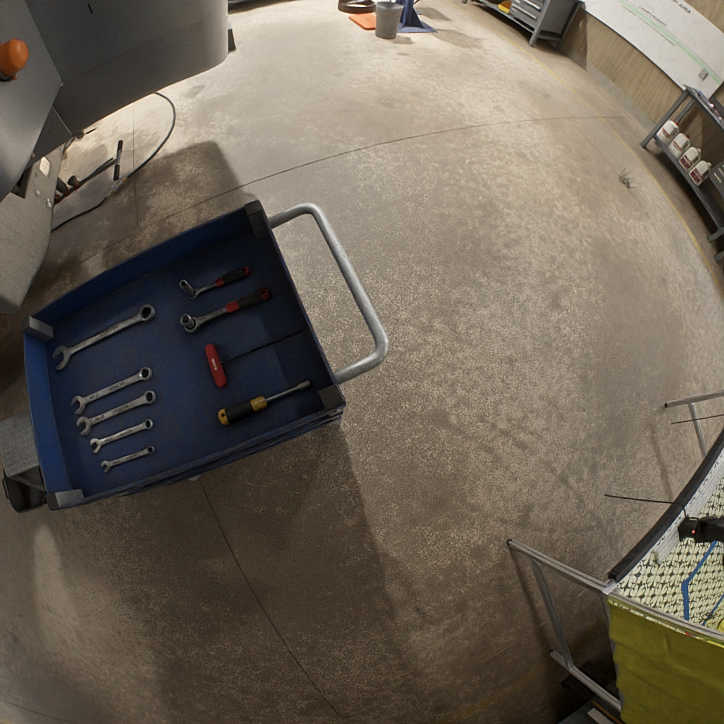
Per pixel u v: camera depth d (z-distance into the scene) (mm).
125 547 1097
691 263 1840
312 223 1682
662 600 506
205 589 1076
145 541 1123
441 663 986
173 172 1785
